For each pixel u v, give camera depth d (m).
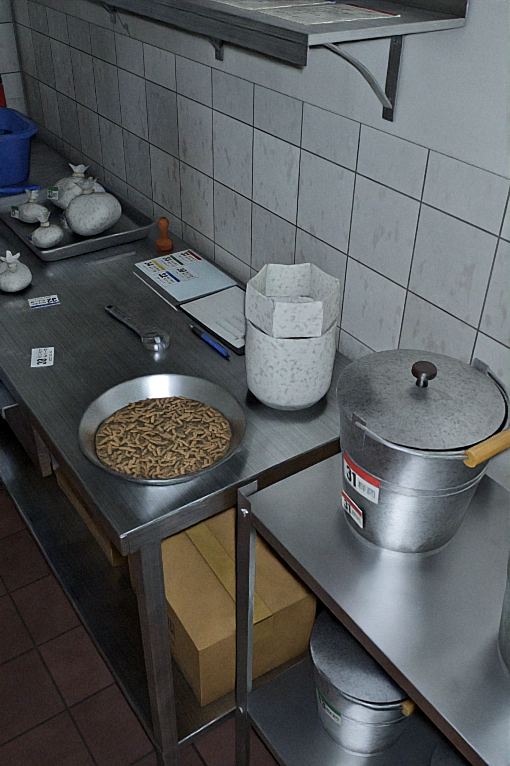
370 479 0.919
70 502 1.957
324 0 1.007
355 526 1.012
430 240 1.105
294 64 1.238
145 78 1.690
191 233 1.748
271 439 1.179
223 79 1.426
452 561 0.991
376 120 1.120
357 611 0.922
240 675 1.332
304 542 1.014
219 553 1.559
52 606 1.920
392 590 0.949
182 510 1.055
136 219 1.853
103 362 1.352
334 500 1.083
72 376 1.313
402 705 1.161
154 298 1.552
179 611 1.440
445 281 1.106
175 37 1.527
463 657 0.869
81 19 1.880
